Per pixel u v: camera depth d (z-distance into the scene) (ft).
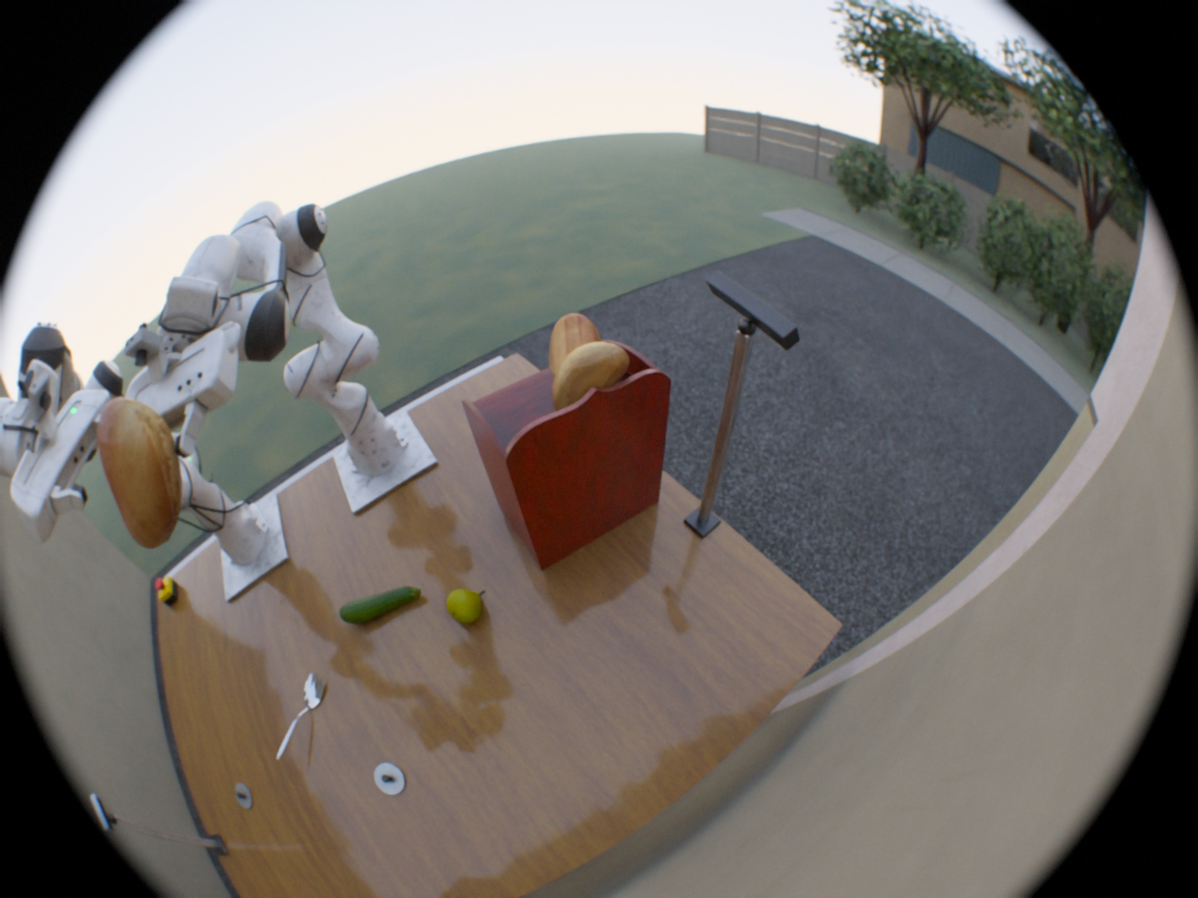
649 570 2.748
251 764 1.596
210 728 1.680
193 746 1.493
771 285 10.955
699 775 1.818
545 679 2.284
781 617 2.432
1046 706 0.306
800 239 14.324
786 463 6.504
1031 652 0.502
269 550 2.844
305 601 2.594
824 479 6.232
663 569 2.746
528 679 2.285
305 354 2.494
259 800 1.403
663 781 1.816
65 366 0.548
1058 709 0.256
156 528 0.642
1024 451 6.223
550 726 2.082
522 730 2.064
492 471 2.563
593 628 2.499
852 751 1.164
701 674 2.246
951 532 5.235
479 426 2.186
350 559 2.859
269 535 2.950
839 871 0.493
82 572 2.459
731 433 2.263
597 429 2.175
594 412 2.078
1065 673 0.303
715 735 1.976
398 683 2.233
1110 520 0.353
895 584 4.847
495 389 4.092
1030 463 5.957
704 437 6.974
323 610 2.555
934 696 0.907
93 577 2.789
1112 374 0.455
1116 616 0.200
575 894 1.650
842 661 2.641
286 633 2.395
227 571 2.671
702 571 2.714
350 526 3.068
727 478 6.377
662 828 2.262
